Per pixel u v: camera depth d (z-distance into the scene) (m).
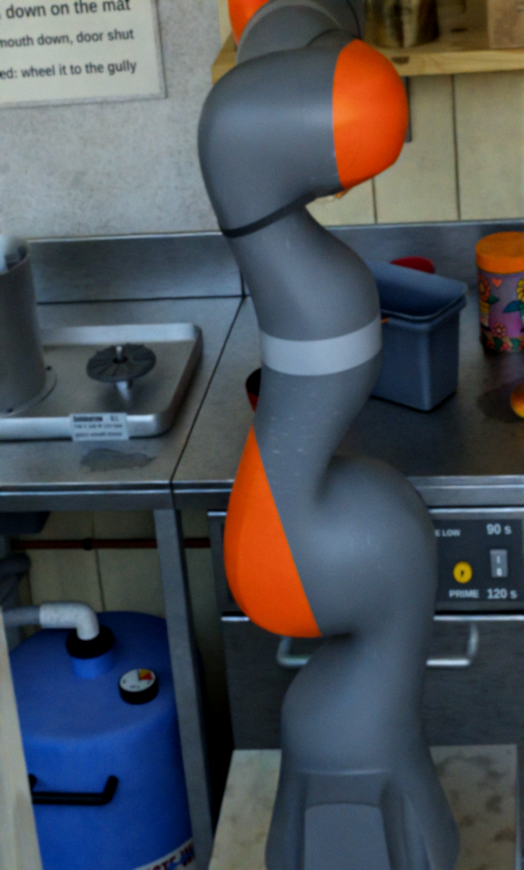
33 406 2.982
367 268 2.070
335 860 2.179
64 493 2.783
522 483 2.654
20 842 0.760
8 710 0.749
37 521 3.041
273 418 2.079
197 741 2.927
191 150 3.198
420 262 3.059
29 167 3.258
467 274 3.184
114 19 3.128
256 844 2.364
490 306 2.961
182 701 2.904
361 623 2.140
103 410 2.943
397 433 2.792
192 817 2.982
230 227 2.011
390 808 2.200
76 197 3.264
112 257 3.281
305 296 2.017
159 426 2.859
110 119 3.201
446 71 2.795
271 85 1.959
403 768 2.214
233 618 2.821
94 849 3.125
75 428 2.877
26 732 3.093
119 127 3.204
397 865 2.207
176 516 2.793
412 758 2.224
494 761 2.450
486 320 2.978
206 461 2.784
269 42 2.127
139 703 3.114
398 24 2.812
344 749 2.186
